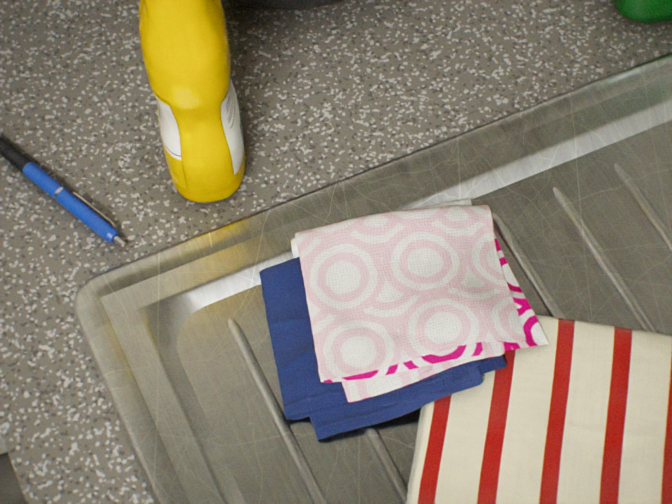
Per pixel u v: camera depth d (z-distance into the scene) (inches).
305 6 39.74
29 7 40.40
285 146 37.65
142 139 37.86
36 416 33.62
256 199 36.77
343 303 34.59
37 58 39.40
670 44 39.24
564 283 35.45
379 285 34.79
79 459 33.01
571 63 38.95
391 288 34.70
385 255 35.15
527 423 33.11
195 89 32.82
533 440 32.88
